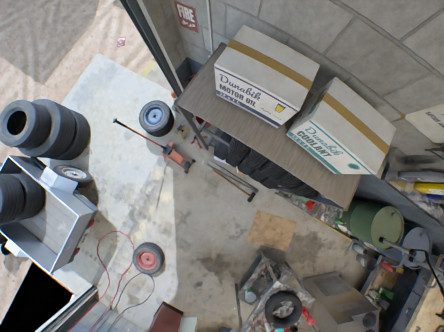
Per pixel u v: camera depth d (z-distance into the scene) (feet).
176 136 7.732
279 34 2.023
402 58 1.374
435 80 1.337
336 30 1.546
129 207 7.380
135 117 7.743
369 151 1.619
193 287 7.162
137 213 7.371
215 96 2.451
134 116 7.746
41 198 5.581
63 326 5.103
